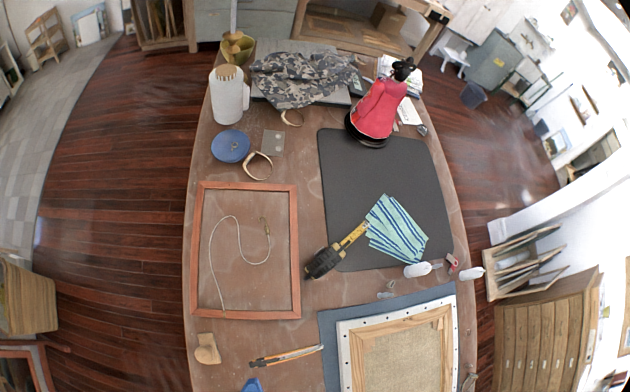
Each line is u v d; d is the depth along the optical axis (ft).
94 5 3.816
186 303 1.260
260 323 1.317
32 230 2.692
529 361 2.698
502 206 5.682
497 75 7.275
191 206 1.495
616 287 1.465
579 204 2.509
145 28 4.568
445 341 1.393
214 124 1.763
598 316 1.360
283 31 5.207
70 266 2.853
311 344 1.323
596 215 2.677
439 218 1.860
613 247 1.902
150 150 4.131
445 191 2.000
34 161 3.185
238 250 1.415
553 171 8.201
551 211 3.256
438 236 1.791
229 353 1.200
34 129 3.419
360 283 1.536
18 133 3.143
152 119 4.392
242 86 1.503
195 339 1.185
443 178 2.055
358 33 6.052
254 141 1.775
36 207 2.900
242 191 1.560
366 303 1.485
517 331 3.412
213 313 1.223
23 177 2.924
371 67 2.479
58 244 2.892
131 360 2.617
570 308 2.121
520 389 2.532
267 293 1.354
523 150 7.510
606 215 2.292
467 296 1.651
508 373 3.156
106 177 3.700
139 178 3.878
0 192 2.399
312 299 1.438
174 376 2.743
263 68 1.835
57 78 4.194
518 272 3.747
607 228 2.219
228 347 1.214
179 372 2.801
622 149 1.140
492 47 6.054
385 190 1.839
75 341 2.306
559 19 3.725
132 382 2.428
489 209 5.468
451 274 1.698
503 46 5.738
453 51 7.685
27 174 3.003
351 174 1.826
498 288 4.345
